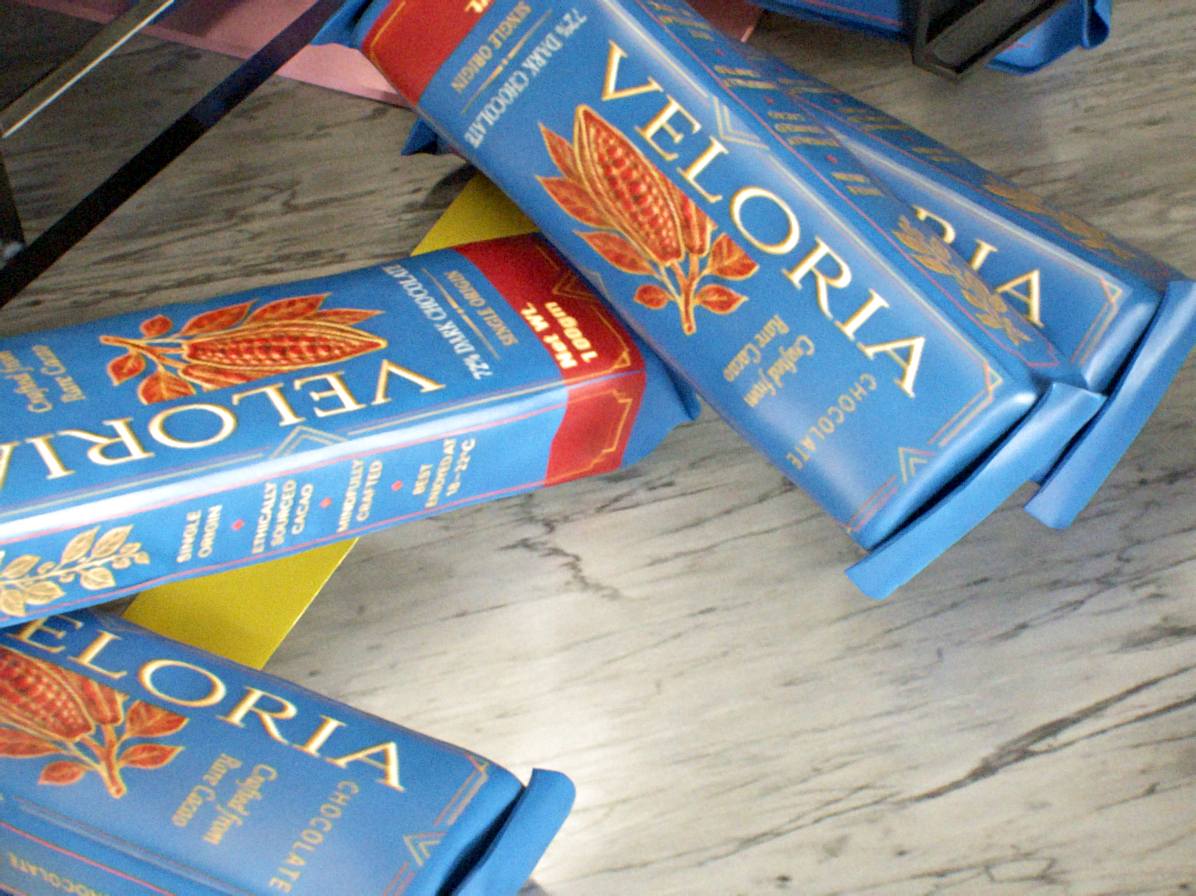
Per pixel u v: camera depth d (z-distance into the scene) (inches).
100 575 12.81
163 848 12.06
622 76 13.78
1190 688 13.79
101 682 12.66
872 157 14.22
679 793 13.34
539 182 14.04
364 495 13.50
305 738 12.47
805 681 13.80
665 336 13.74
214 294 15.55
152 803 12.18
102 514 12.54
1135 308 13.54
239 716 12.55
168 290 15.57
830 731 13.59
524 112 14.05
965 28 16.25
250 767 12.33
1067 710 13.69
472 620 14.03
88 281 15.61
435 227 15.91
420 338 13.75
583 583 14.20
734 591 14.17
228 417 13.02
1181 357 13.69
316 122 16.51
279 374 13.29
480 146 14.22
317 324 13.65
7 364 12.91
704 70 13.71
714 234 13.55
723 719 13.64
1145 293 13.56
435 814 12.19
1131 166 16.32
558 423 13.99
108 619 13.02
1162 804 13.33
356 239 15.85
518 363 13.82
